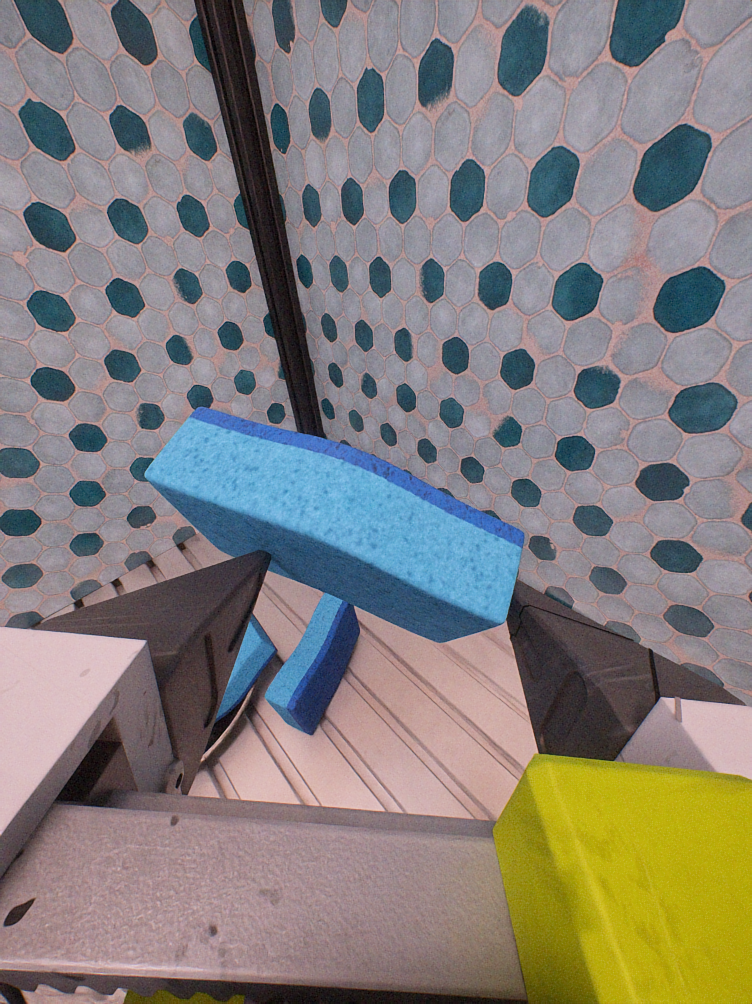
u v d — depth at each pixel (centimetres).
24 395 32.9
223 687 8.3
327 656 29.6
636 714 6.0
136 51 29.3
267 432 9.7
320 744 30.1
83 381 35.4
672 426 23.7
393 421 43.2
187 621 6.9
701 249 19.0
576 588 36.1
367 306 37.2
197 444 9.6
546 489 32.8
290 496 8.5
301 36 28.4
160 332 38.2
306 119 31.6
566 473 30.7
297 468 8.9
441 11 21.7
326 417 53.5
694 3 15.7
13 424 33.2
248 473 9.0
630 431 25.6
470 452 37.1
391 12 23.5
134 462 41.7
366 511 8.5
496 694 33.2
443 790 27.2
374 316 37.2
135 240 33.9
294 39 28.9
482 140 23.4
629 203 20.1
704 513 24.9
